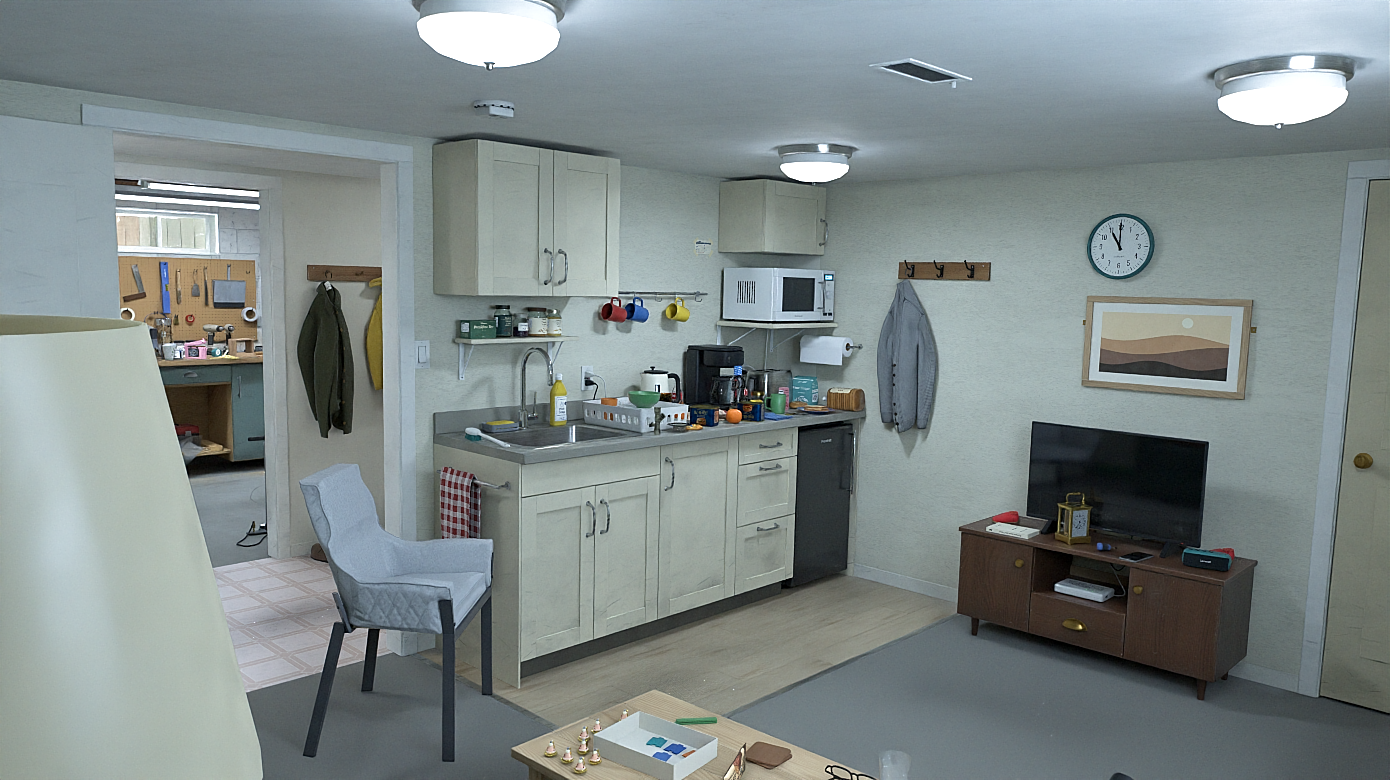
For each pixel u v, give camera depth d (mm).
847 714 3628
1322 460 3811
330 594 4854
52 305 3009
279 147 3533
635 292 4750
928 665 4120
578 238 4147
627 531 4133
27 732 398
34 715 400
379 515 5848
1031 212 4560
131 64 2675
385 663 4003
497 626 3858
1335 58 2268
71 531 424
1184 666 3814
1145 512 4094
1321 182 3762
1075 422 4482
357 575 3187
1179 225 4122
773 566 4866
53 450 422
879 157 4207
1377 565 3716
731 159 4392
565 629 3939
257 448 7853
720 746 2444
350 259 5568
